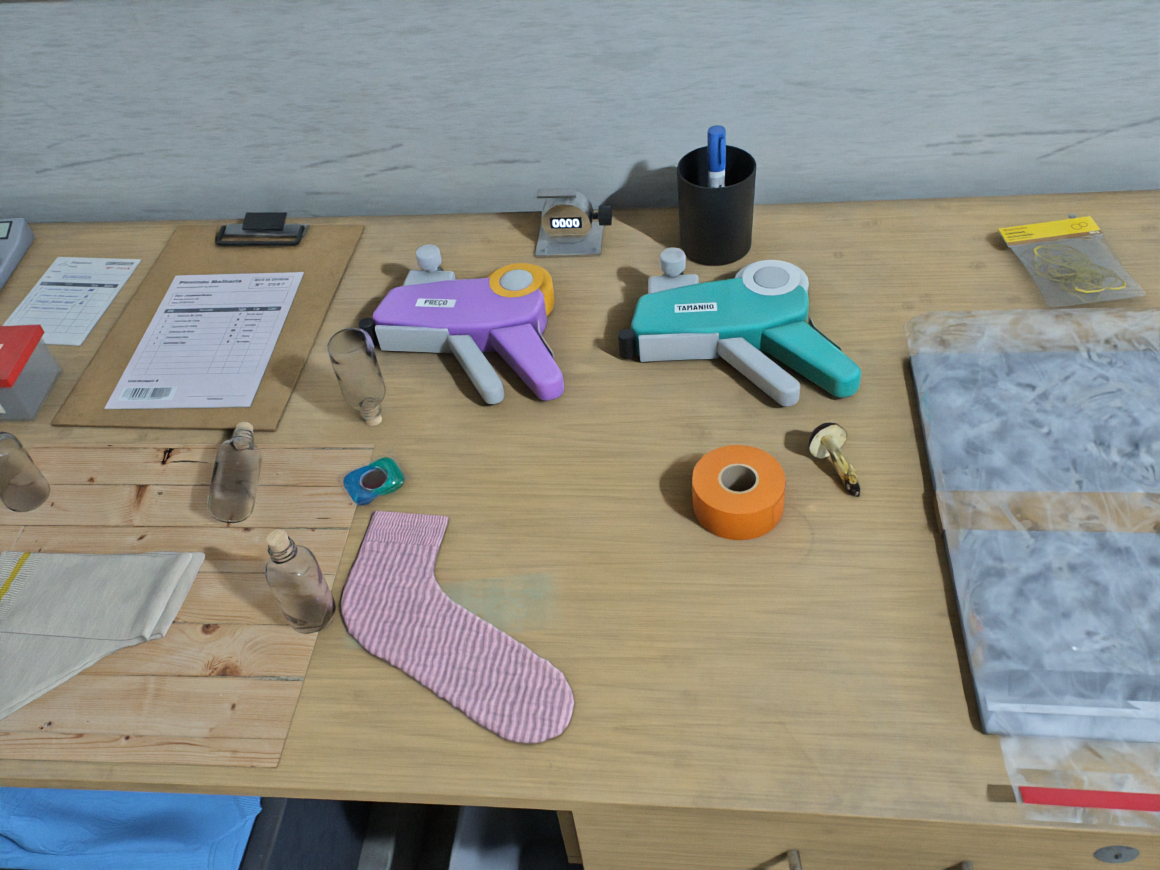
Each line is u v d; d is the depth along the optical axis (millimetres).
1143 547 808
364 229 1230
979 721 735
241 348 1092
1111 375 873
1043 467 871
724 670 781
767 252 1124
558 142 1173
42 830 1129
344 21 1097
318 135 1197
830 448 894
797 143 1146
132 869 1132
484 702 778
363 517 921
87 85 1182
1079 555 808
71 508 963
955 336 1005
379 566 876
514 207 1240
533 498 917
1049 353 961
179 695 814
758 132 1141
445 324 1036
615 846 855
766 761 730
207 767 770
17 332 1057
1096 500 841
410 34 1100
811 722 746
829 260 1104
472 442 972
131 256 1238
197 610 868
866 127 1125
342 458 973
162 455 999
